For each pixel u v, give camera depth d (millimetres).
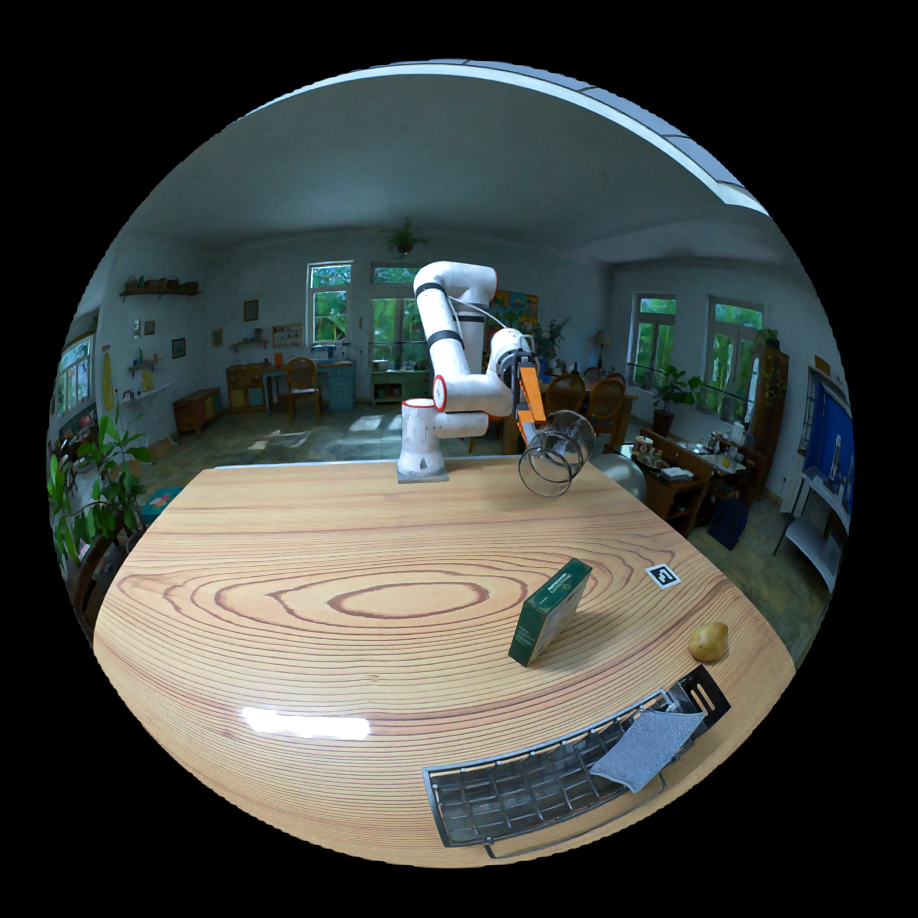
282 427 4028
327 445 3438
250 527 674
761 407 2207
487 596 544
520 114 1113
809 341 1419
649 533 721
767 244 1136
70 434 2244
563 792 169
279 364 4387
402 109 1099
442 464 988
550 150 1629
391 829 146
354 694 344
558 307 5466
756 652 294
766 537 1812
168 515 655
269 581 524
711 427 3657
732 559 1648
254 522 695
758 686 209
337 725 293
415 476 948
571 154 1609
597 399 2928
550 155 1723
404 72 496
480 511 816
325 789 192
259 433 3777
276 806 126
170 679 250
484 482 971
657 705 231
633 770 137
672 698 212
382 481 947
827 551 870
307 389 4143
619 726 241
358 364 5219
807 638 505
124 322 1906
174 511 679
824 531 1373
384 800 195
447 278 760
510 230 4217
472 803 184
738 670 282
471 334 861
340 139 1448
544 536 720
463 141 1670
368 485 919
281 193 2298
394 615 492
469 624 482
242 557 572
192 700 240
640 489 1273
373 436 3767
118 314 1704
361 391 5421
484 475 1017
